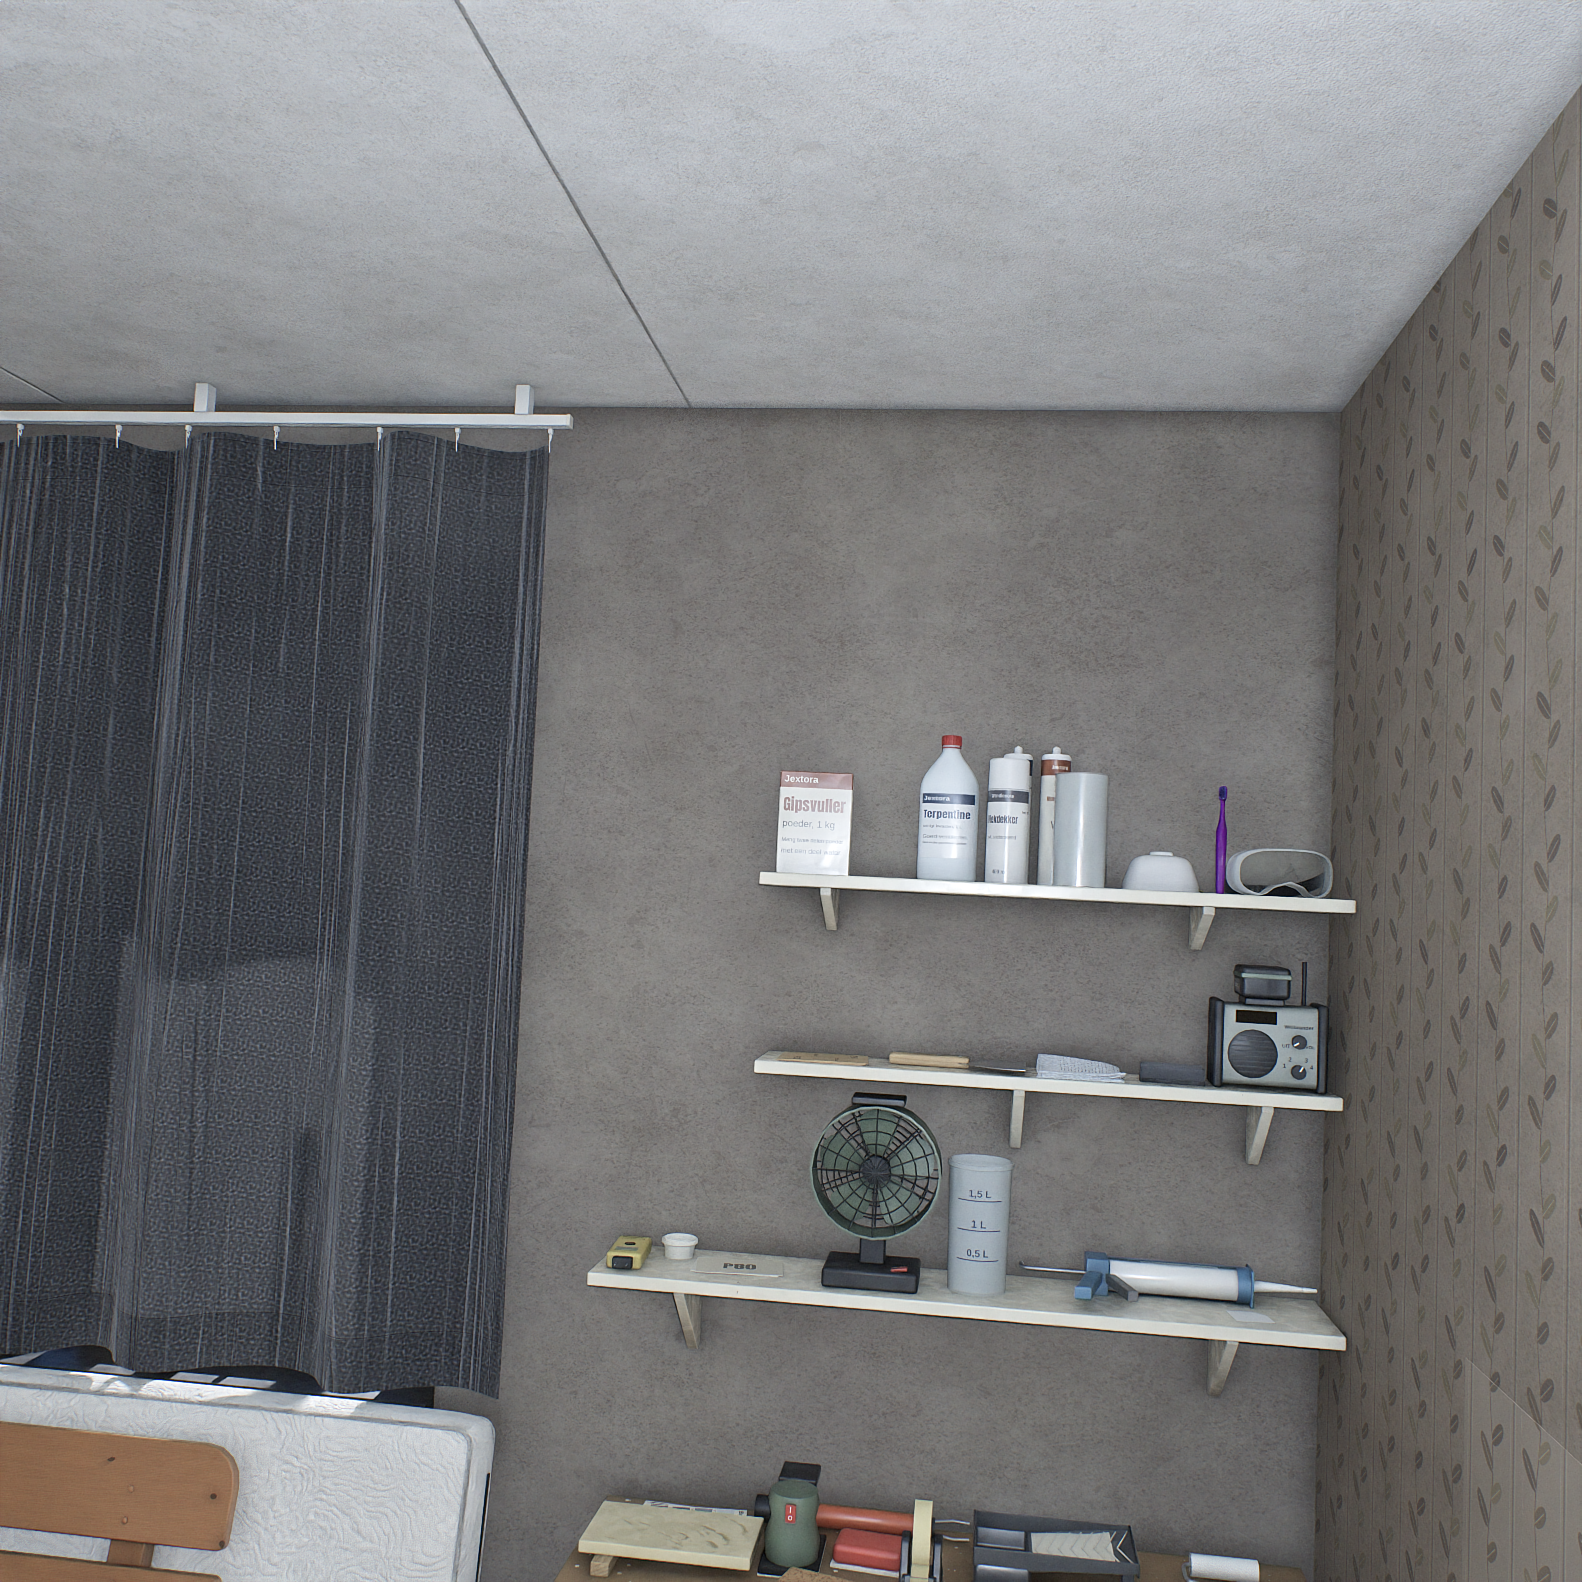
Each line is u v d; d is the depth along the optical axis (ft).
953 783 7.858
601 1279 7.566
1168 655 8.128
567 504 8.639
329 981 8.337
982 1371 7.954
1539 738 5.011
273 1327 8.267
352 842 8.348
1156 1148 7.930
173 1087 8.153
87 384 8.725
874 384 8.054
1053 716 8.182
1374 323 6.902
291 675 8.492
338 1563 7.629
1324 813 7.956
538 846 8.499
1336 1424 7.323
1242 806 8.013
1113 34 4.736
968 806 7.852
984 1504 7.898
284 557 8.531
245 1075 8.335
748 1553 7.178
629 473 8.606
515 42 4.952
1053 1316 7.267
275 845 8.434
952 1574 7.339
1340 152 5.390
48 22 4.973
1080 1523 7.601
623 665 8.519
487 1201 8.102
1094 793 7.568
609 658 8.533
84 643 8.542
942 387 8.047
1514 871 5.194
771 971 8.270
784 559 8.447
